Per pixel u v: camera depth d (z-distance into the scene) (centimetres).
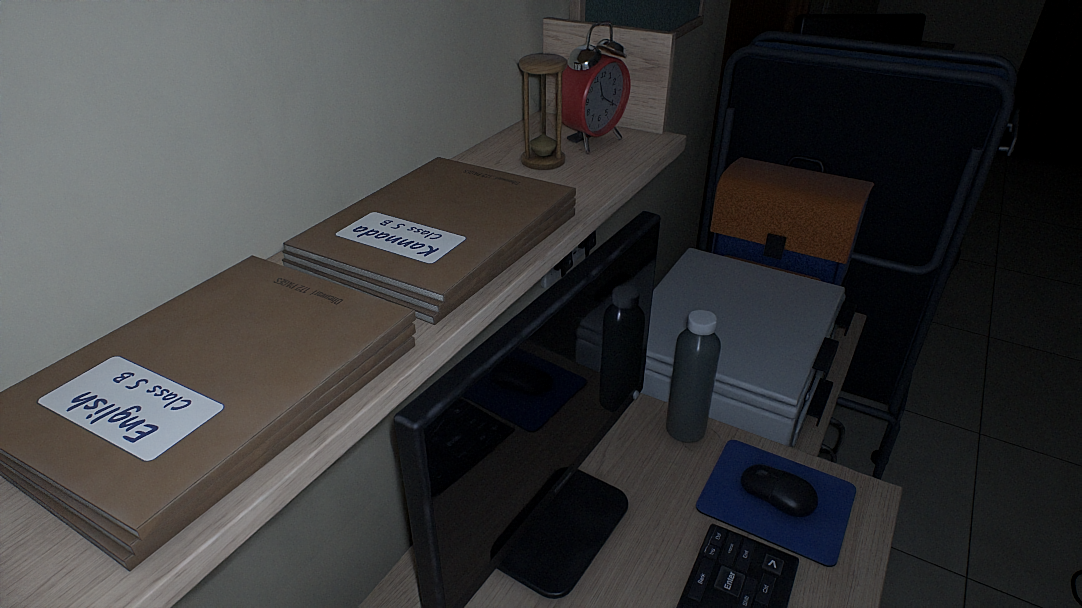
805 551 96.9
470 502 73.6
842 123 155.2
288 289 57.6
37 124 47.5
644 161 87.5
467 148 91.5
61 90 48.2
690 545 98.1
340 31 67.7
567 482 105.8
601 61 84.9
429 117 83.0
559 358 81.3
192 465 41.4
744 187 149.1
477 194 73.0
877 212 160.6
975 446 217.9
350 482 89.9
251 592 79.5
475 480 73.0
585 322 84.5
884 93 148.2
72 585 37.9
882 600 174.0
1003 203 362.0
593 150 90.6
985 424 226.1
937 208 153.8
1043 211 354.2
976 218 348.0
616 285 89.2
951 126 144.9
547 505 92.9
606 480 108.0
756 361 124.0
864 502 104.5
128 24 50.7
